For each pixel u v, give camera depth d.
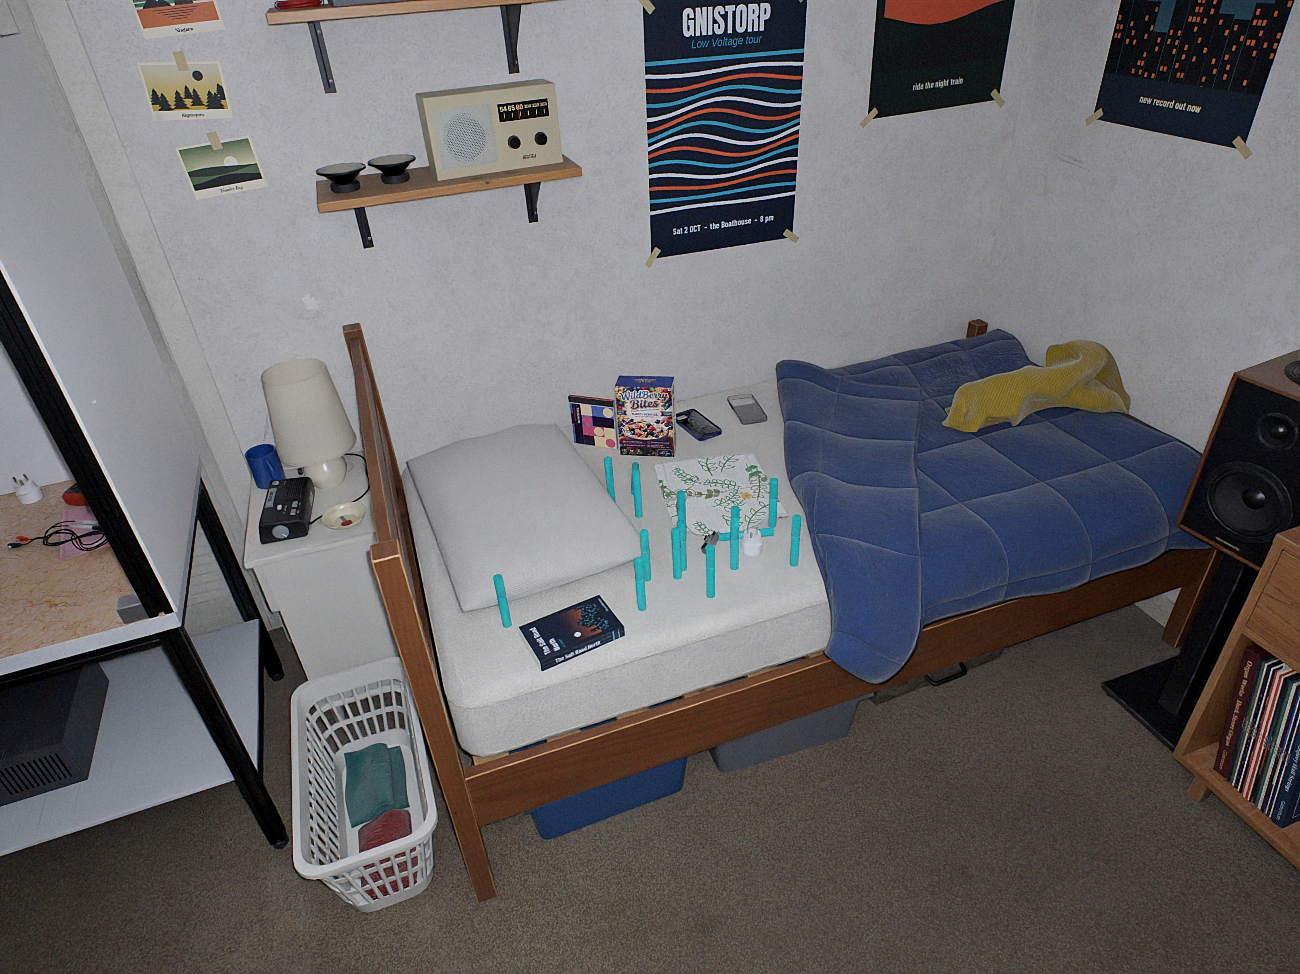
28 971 1.627
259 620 2.134
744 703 1.665
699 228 2.151
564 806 1.741
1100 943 1.556
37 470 1.789
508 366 2.169
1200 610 1.808
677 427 2.198
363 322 1.980
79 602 1.464
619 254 2.115
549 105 1.733
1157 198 1.962
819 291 2.383
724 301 2.292
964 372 2.329
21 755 1.641
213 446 2.000
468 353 2.113
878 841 1.755
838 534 1.671
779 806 1.839
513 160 1.761
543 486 1.779
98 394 1.316
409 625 1.261
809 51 2.012
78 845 1.858
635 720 1.589
